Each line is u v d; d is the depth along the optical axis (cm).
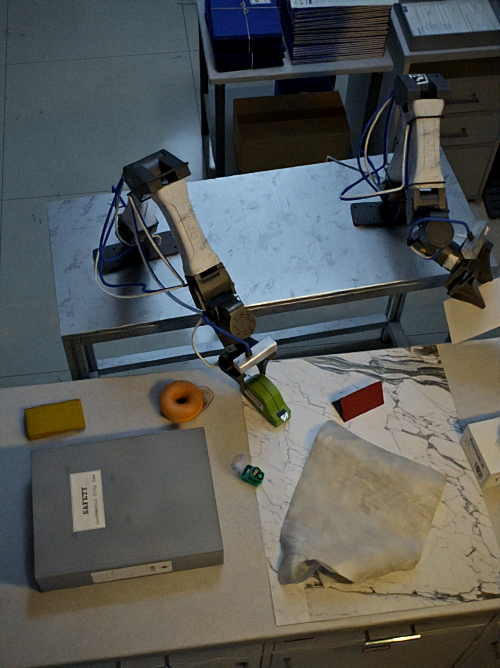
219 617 164.5
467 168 320.8
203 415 188.8
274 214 217.4
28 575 168.7
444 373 195.0
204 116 349.5
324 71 269.0
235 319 168.7
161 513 168.1
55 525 166.6
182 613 164.9
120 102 368.9
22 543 172.3
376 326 290.5
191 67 382.0
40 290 312.7
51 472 172.7
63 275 206.0
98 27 397.1
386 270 207.7
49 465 173.6
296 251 210.7
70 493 170.3
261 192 221.6
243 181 223.7
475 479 180.5
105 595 166.7
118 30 396.0
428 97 185.6
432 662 207.0
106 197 220.2
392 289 208.3
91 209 217.8
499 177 335.4
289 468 181.6
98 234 213.3
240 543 172.7
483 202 338.4
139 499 169.7
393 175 201.4
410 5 280.8
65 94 371.5
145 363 280.4
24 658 160.0
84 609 165.1
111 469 173.2
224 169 300.8
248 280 205.7
